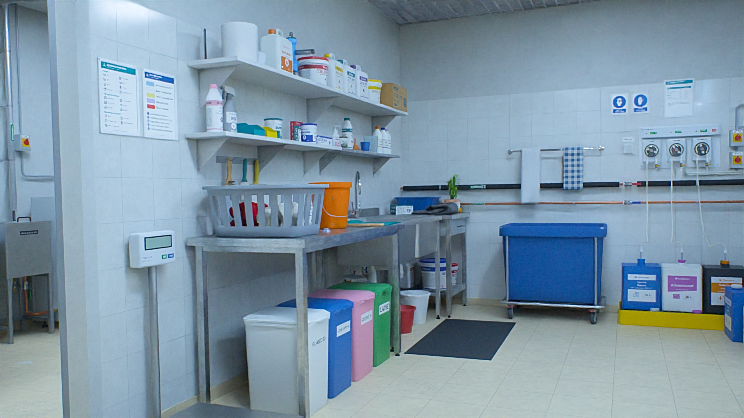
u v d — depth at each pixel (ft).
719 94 16.954
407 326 15.940
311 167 14.189
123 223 9.147
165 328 9.976
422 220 15.942
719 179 17.040
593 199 18.286
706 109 17.087
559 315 17.914
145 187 9.567
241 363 11.943
